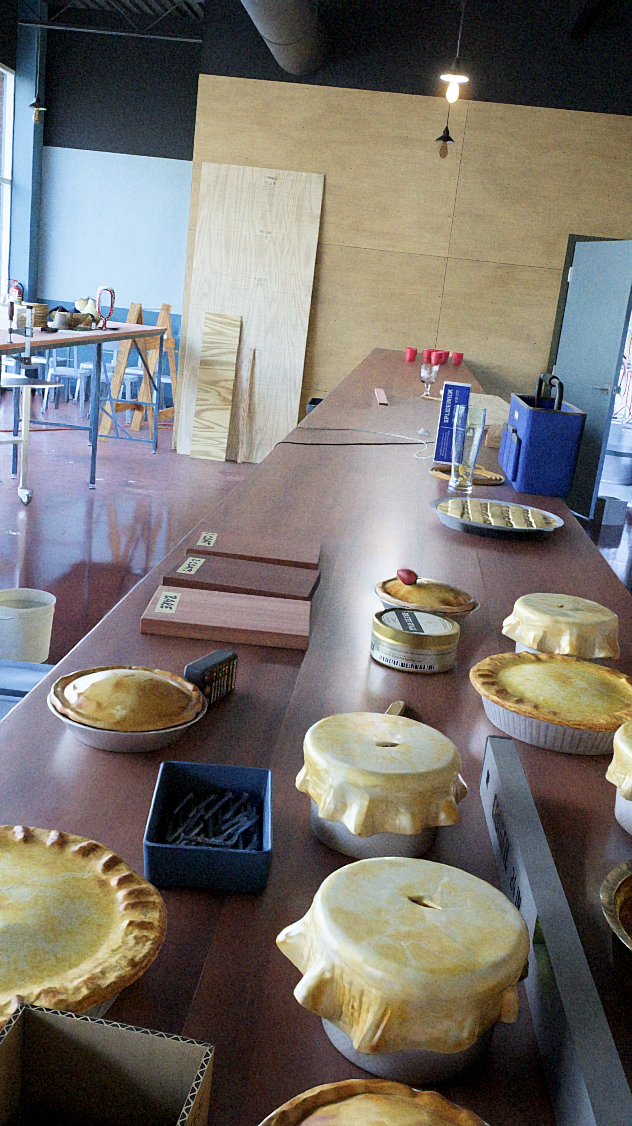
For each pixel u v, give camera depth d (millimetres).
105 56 11289
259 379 8813
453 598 1357
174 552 1584
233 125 8457
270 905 709
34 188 11506
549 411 2392
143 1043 494
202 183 8564
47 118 11510
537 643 1194
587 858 818
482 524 1913
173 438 9151
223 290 8706
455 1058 560
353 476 2423
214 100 8424
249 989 622
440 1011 537
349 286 8678
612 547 7168
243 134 8466
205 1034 581
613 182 8275
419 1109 491
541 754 1002
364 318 8730
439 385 5445
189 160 11468
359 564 1635
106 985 547
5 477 7237
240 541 1618
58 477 7436
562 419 2395
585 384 8166
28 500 6466
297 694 1083
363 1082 509
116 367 9028
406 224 8511
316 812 798
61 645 4180
